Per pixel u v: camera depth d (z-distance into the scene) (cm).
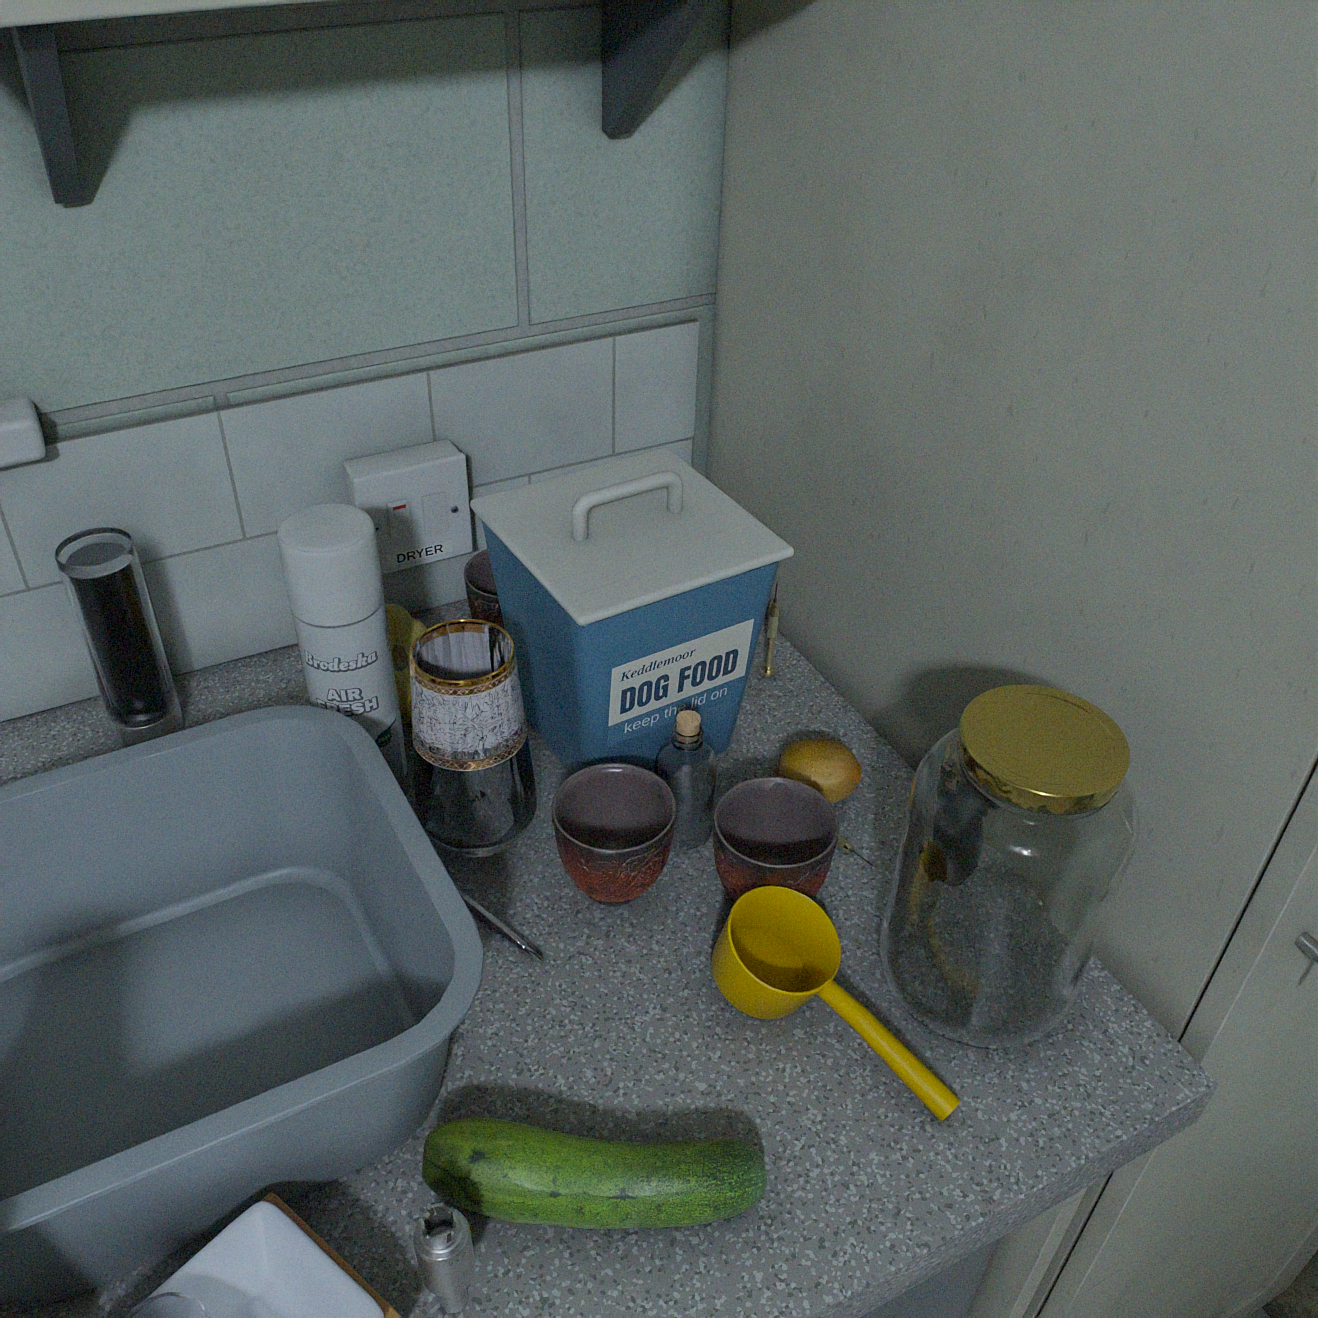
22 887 67.7
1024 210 63.7
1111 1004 70.0
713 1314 55.7
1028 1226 84.2
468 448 92.5
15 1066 64.3
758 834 76.5
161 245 74.7
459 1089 64.7
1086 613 67.8
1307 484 52.9
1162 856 67.5
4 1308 54.8
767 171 84.5
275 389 83.5
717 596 74.4
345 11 72.3
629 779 75.5
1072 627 69.2
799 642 98.7
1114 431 62.3
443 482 89.2
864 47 71.6
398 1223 58.8
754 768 85.3
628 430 98.6
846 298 80.2
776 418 92.5
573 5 78.4
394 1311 52.0
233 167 74.1
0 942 68.5
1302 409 52.2
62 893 69.1
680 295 94.6
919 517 79.5
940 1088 63.5
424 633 71.7
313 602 69.2
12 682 85.6
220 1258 52.7
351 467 87.2
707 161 89.1
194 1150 49.4
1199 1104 66.4
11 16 51.3
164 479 82.6
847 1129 63.4
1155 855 67.9
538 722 85.6
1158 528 61.4
